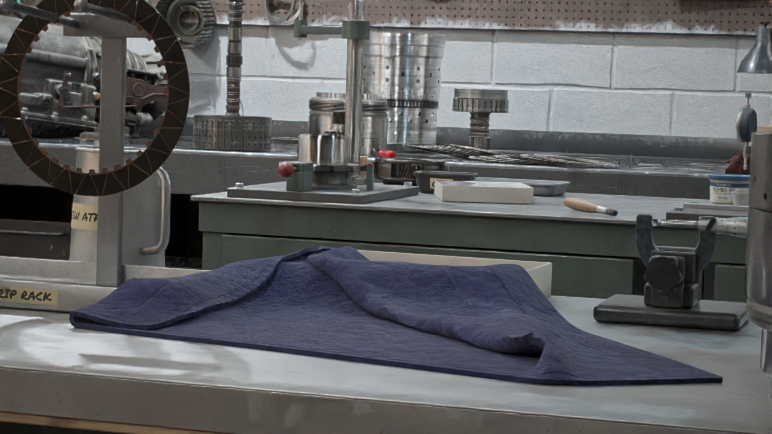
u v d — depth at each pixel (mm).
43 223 5424
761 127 4937
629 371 1295
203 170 5216
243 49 6325
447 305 1546
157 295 1491
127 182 1636
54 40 5859
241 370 1264
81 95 5862
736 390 1250
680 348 1449
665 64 5883
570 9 5935
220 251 3165
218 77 6363
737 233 1592
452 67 6099
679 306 1578
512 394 1202
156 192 1815
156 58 6237
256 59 6312
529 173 4926
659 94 5894
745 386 1268
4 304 1554
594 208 3032
